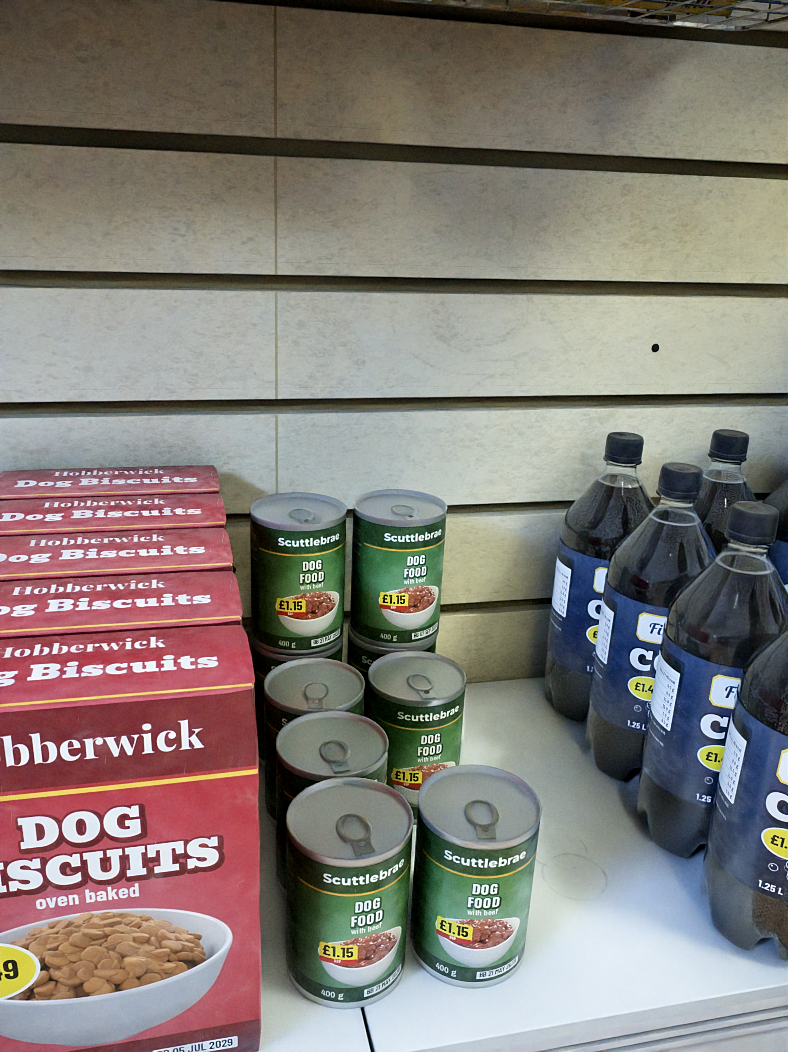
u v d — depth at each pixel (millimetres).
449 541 838
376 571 707
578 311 787
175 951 468
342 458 786
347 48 673
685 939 599
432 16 690
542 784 749
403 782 682
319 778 571
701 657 612
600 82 722
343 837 519
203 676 435
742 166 787
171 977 473
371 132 697
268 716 662
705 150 761
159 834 440
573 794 738
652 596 686
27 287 682
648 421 841
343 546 706
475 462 816
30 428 718
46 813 422
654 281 793
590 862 664
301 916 527
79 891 441
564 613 809
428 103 699
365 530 702
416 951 573
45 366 704
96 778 422
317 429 772
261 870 643
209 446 756
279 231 708
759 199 788
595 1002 550
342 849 512
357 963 527
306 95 678
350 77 680
